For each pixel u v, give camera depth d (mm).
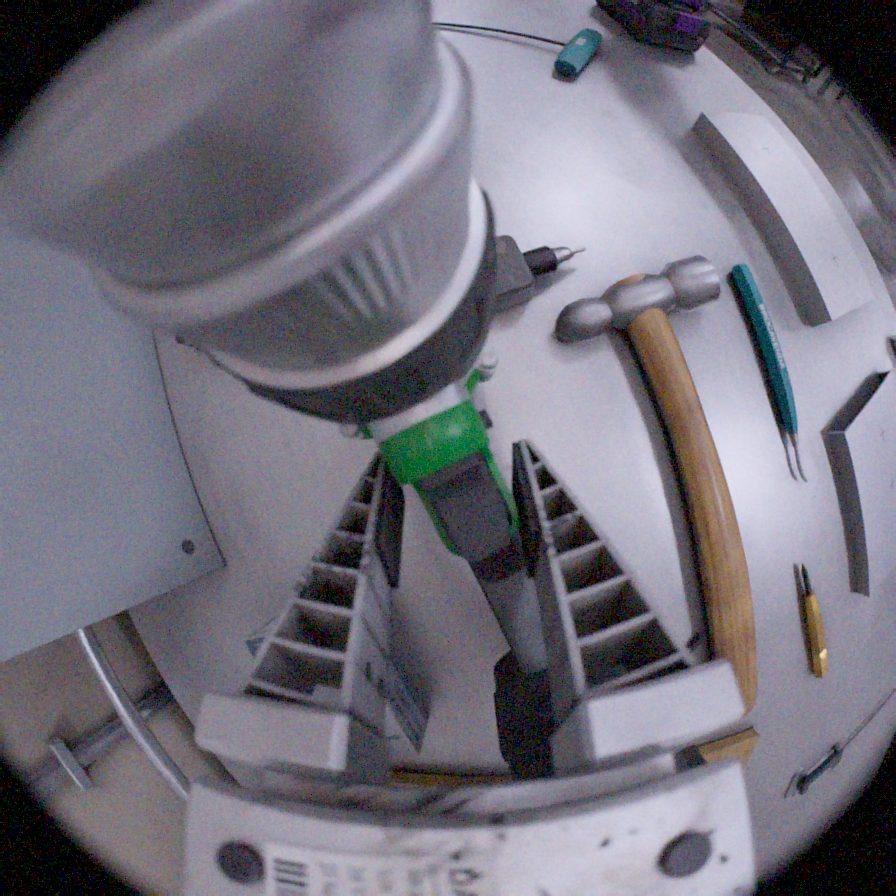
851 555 176
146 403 211
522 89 202
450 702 208
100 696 188
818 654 168
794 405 174
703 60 181
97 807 104
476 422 76
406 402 69
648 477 197
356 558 89
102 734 157
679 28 145
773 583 186
